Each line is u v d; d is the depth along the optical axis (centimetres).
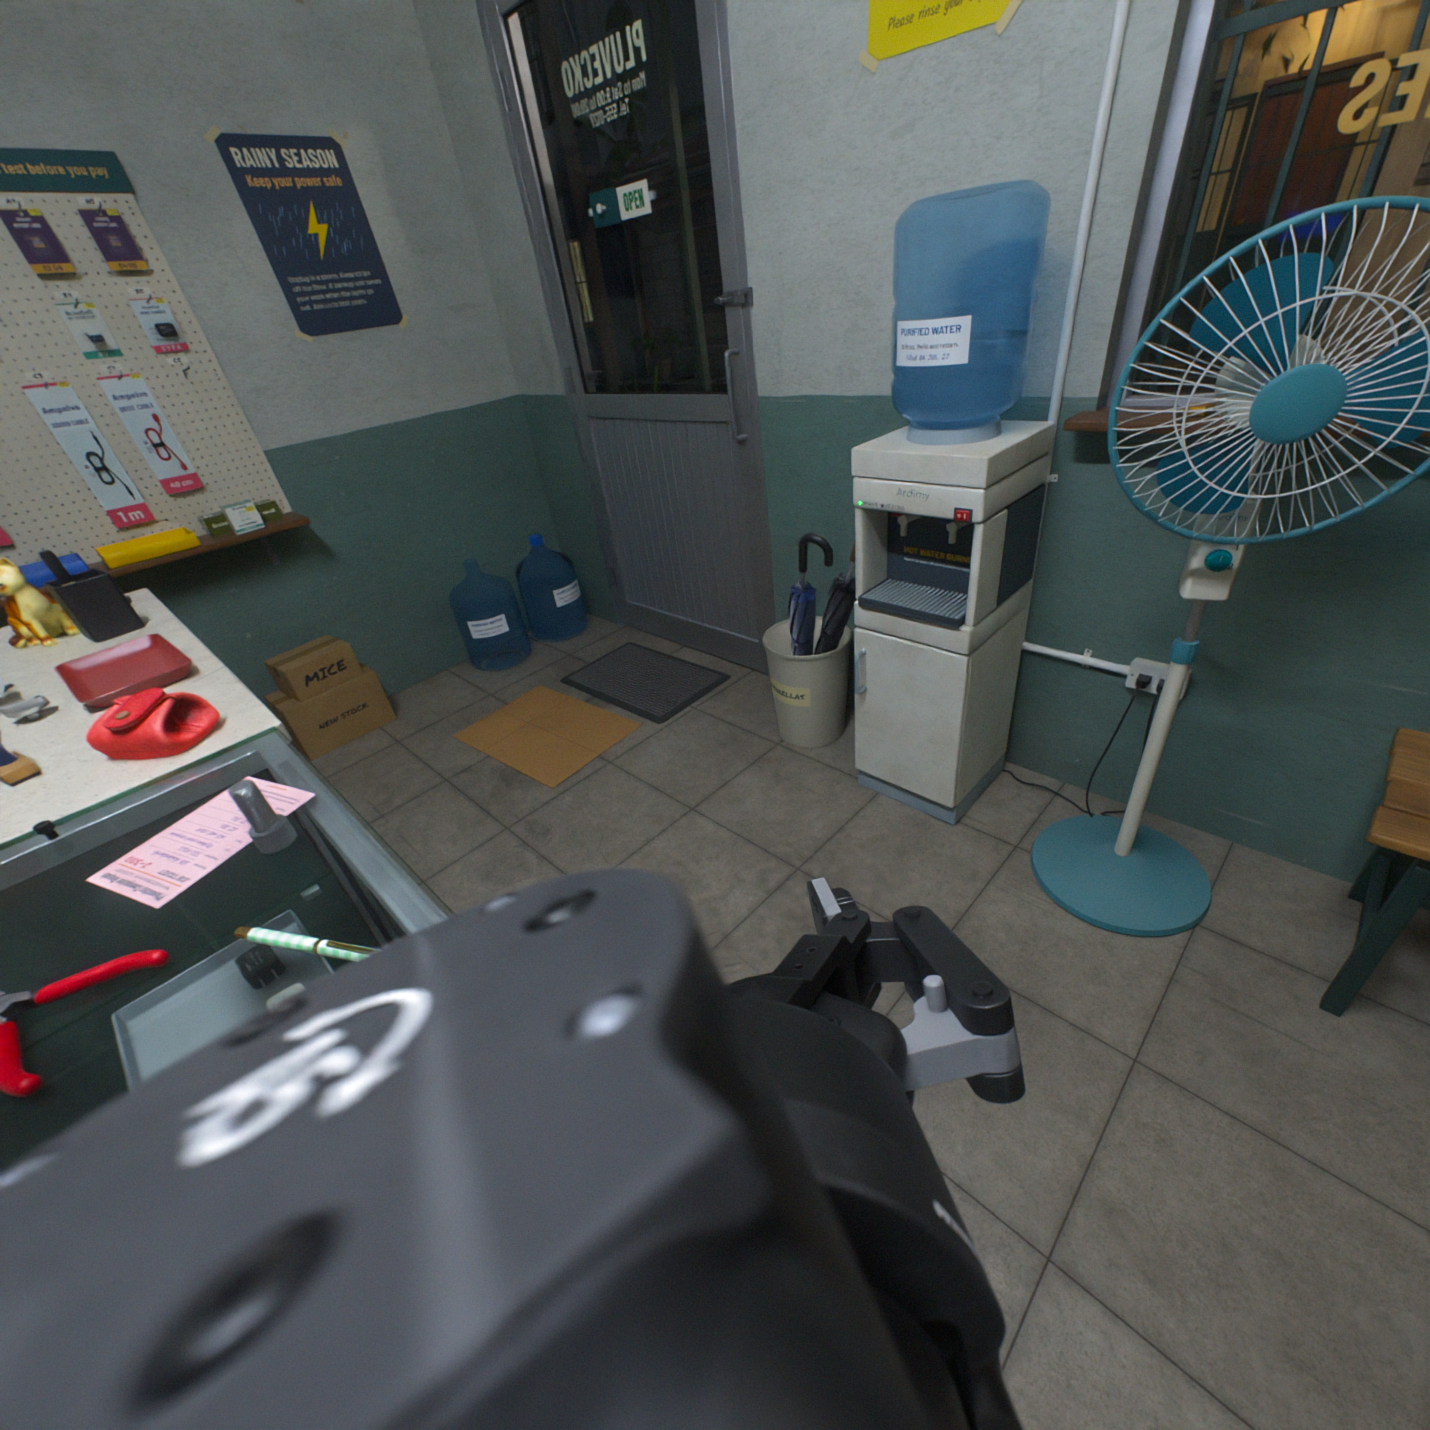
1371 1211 101.8
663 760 219.3
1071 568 157.8
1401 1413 85.3
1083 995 134.3
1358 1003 127.1
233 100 195.5
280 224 210.0
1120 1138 112.7
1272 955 136.9
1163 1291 96.6
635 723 239.4
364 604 262.8
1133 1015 129.7
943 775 169.3
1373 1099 113.8
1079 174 123.5
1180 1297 95.9
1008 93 125.2
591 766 221.3
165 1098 5.1
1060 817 176.2
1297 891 148.8
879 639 162.6
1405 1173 105.2
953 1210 9.7
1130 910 146.1
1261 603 135.2
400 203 230.1
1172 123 116.9
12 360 180.3
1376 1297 94.2
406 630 278.0
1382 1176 105.1
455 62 216.4
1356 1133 110.0
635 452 248.7
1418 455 111.4
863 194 150.2
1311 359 85.2
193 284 200.6
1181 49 112.6
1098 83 116.6
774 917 160.3
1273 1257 98.5
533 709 256.6
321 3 202.4
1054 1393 89.6
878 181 146.9
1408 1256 97.3
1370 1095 114.3
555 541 315.1
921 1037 15.3
